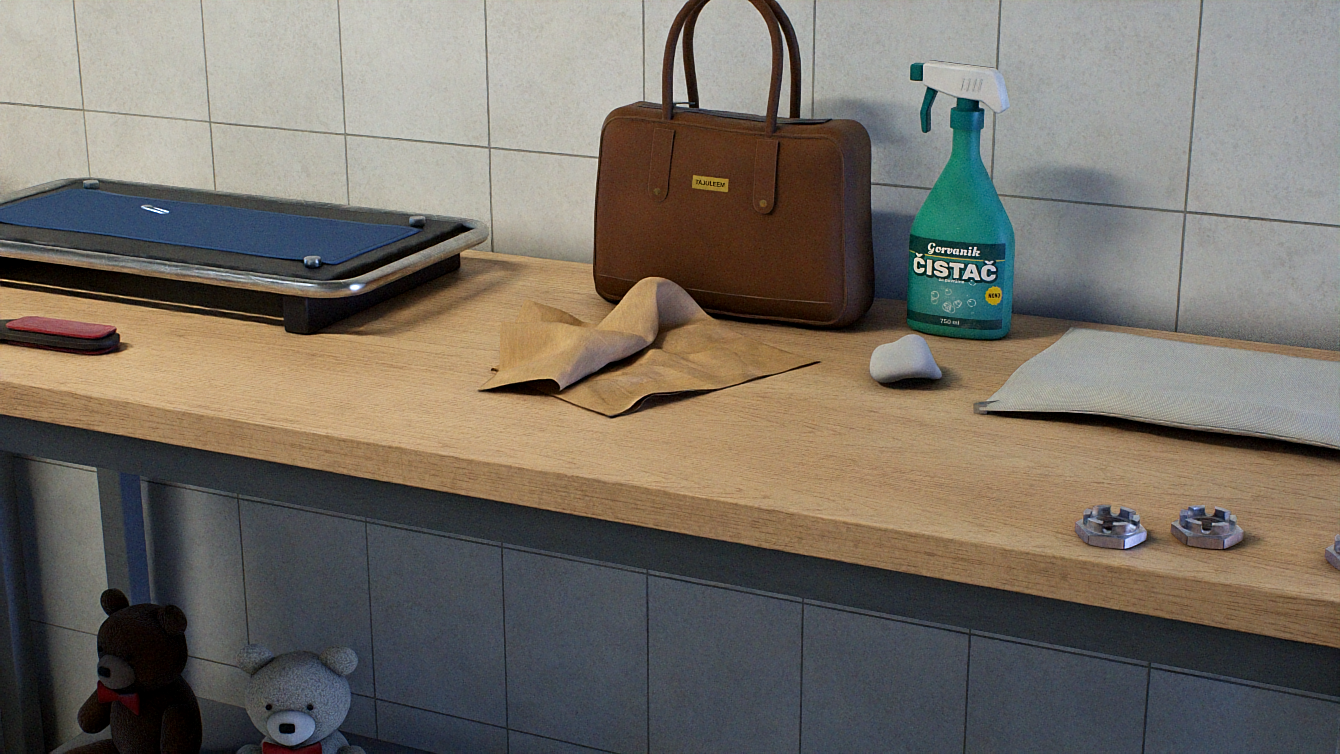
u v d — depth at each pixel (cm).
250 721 262.5
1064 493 157.7
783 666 233.7
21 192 237.9
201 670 274.2
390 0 231.1
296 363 191.2
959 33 203.3
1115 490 158.3
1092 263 204.1
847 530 152.7
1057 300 206.8
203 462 182.5
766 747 237.9
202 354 194.1
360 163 239.3
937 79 193.5
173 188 239.8
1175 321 202.1
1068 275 205.6
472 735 256.8
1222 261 198.4
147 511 270.2
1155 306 202.6
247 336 200.0
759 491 158.2
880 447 168.1
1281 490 158.2
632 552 165.1
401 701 260.3
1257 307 198.2
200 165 249.7
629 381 182.8
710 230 201.1
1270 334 198.4
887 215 212.3
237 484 181.5
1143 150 198.6
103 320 205.7
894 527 151.0
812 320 200.9
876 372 183.2
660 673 241.5
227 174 248.3
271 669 225.9
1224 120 194.4
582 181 227.0
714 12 214.2
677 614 238.0
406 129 235.2
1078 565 145.3
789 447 168.1
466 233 216.8
